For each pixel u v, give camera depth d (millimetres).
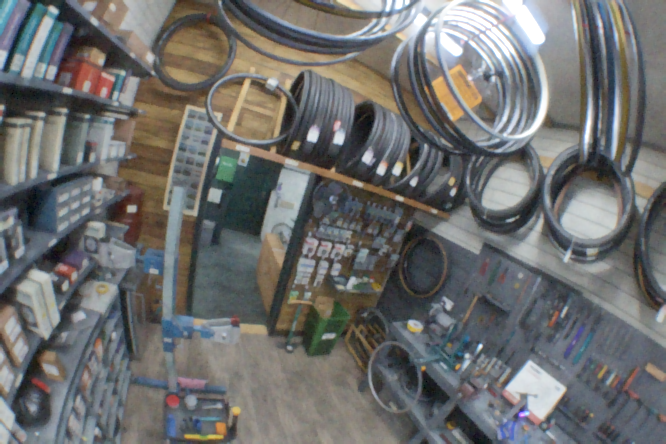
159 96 1471
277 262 2941
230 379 1824
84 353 660
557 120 1371
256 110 1835
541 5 529
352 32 1527
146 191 1672
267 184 5407
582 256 988
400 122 1749
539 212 1558
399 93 861
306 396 1943
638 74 172
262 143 1526
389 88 2232
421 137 966
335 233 2399
